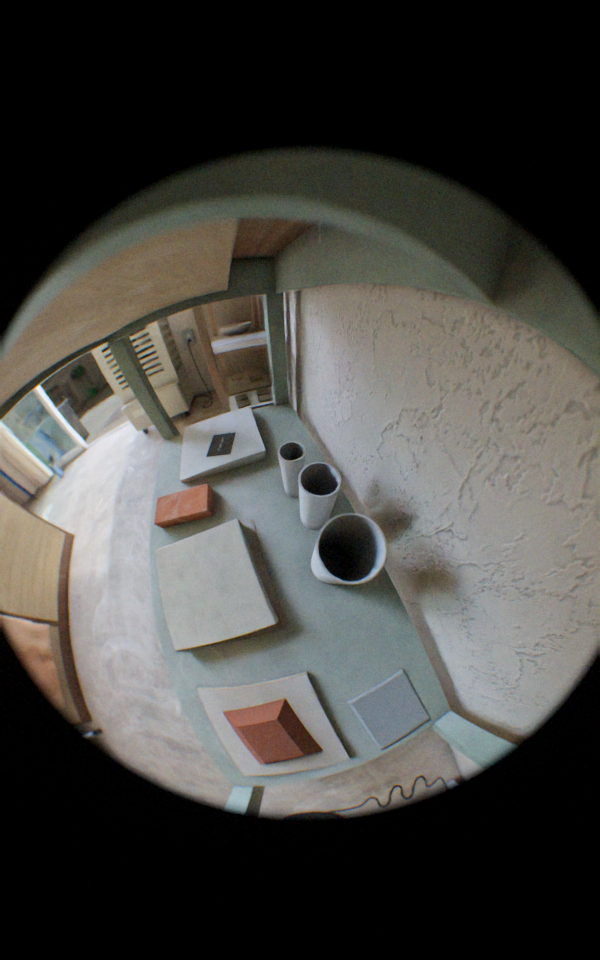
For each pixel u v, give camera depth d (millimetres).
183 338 900
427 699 163
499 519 140
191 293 202
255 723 137
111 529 613
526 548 102
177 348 906
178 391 938
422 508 280
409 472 291
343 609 322
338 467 599
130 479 808
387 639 275
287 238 146
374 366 274
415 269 68
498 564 140
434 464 231
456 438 181
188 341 877
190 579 308
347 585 353
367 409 347
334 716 170
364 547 291
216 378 626
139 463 884
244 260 235
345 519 257
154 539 386
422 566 307
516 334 57
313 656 262
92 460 919
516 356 69
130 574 509
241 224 78
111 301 55
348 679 227
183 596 284
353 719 161
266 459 557
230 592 303
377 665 241
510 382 88
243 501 470
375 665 242
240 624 268
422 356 177
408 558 351
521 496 108
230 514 446
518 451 104
